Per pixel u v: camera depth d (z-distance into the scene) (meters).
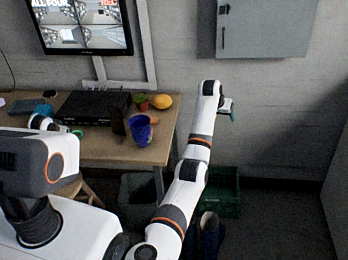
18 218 0.575
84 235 0.629
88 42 1.424
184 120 1.739
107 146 1.321
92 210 0.675
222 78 1.532
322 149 1.737
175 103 1.541
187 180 0.876
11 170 0.486
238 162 1.894
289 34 1.262
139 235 1.803
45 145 0.495
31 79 1.703
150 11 1.369
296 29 1.246
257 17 1.236
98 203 1.901
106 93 1.560
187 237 1.471
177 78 1.567
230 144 1.808
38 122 1.066
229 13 1.240
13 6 1.446
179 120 1.744
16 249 0.615
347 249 1.480
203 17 1.353
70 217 0.664
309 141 1.713
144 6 1.337
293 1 1.181
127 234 1.814
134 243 1.766
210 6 1.320
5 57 1.634
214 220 1.512
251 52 1.332
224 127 1.731
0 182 0.517
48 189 0.506
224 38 1.308
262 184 1.978
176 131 1.734
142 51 1.498
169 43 1.452
